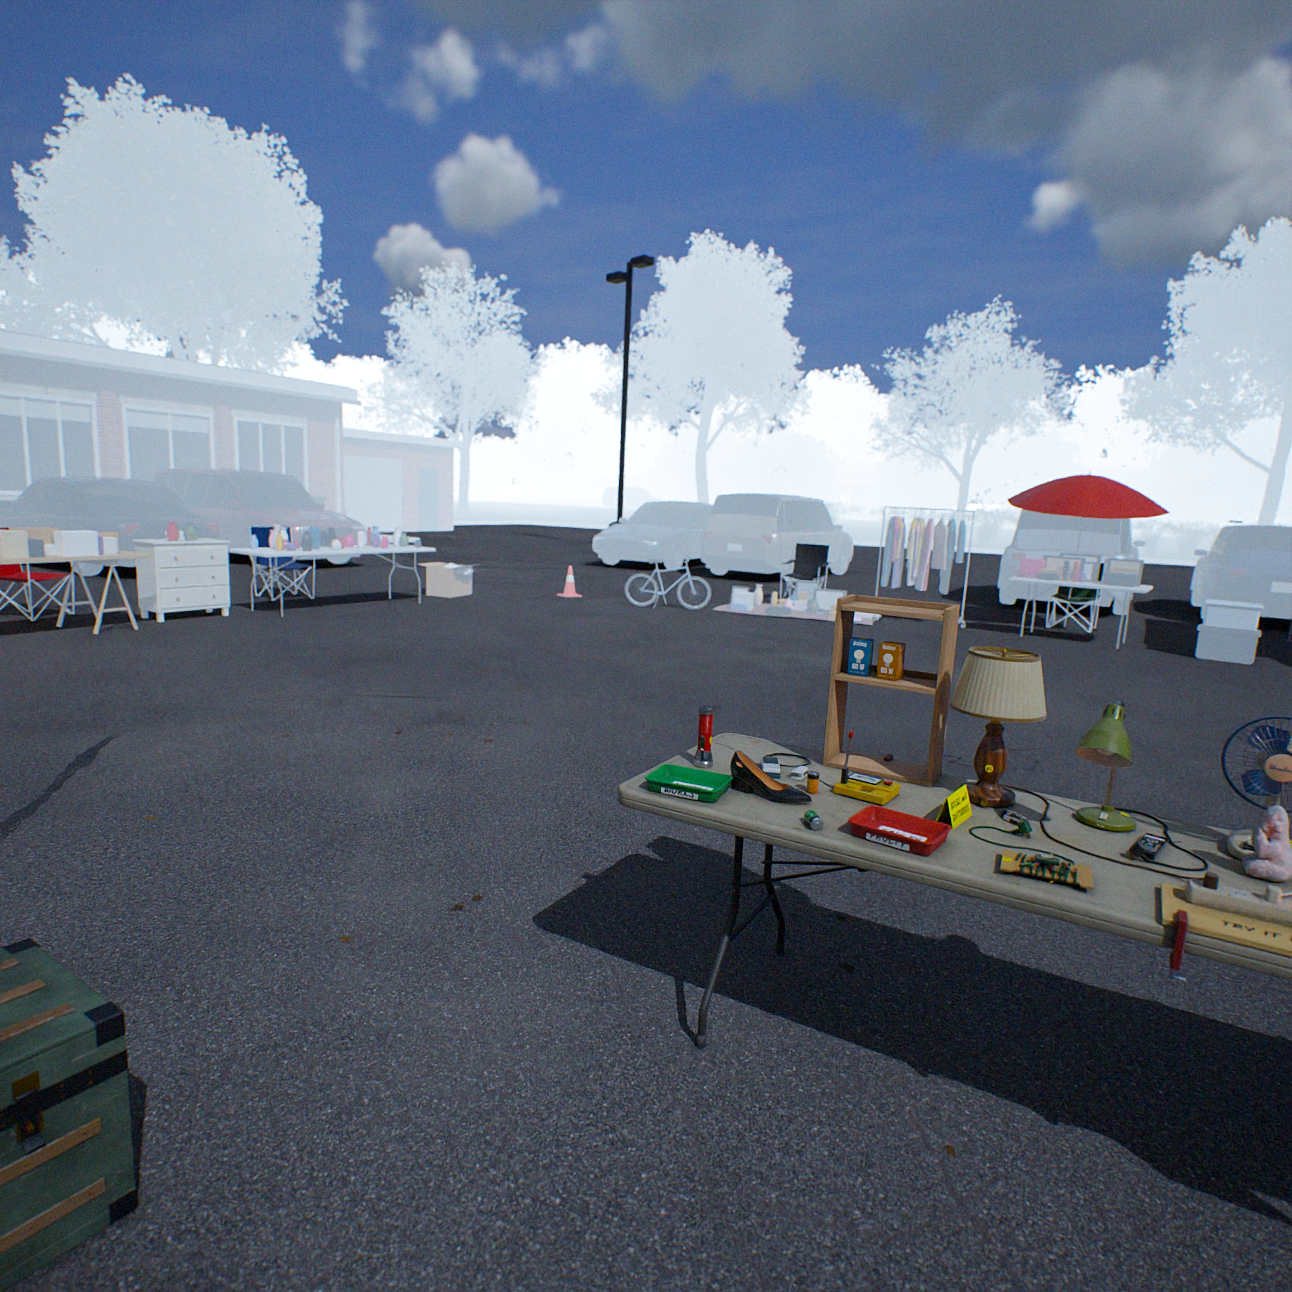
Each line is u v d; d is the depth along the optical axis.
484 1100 2.198
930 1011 2.675
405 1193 1.899
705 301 37.534
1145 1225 1.903
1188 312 32.701
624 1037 2.479
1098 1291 1.736
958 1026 2.604
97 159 26.178
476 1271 1.718
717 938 3.061
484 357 38.149
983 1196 1.963
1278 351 28.538
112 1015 1.727
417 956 2.856
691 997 2.692
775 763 2.608
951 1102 2.269
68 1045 1.664
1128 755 2.078
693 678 7.438
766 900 2.777
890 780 2.591
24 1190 1.634
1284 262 29.593
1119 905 1.827
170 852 3.555
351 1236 1.785
